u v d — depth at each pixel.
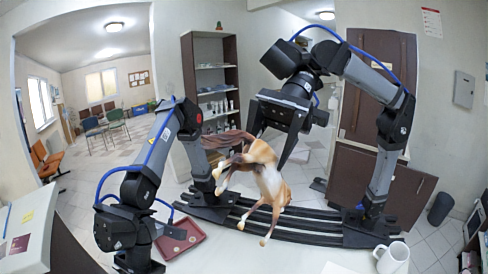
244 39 2.239
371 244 0.414
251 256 0.483
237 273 0.425
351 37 1.042
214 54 1.968
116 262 0.234
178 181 2.045
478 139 0.615
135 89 6.054
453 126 0.856
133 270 0.225
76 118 4.353
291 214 0.636
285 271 0.422
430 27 0.738
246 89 2.523
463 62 0.588
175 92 1.764
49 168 1.454
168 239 0.531
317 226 0.540
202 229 0.591
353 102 1.161
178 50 1.640
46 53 1.484
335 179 1.429
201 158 0.539
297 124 0.260
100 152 2.998
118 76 5.365
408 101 0.279
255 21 2.280
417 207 0.878
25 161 0.641
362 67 0.286
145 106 6.230
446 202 0.936
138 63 5.817
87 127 2.709
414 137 1.220
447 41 0.654
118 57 4.954
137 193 0.269
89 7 0.798
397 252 0.340
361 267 0.376
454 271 0.387
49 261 0.101
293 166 2.356
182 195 0.731
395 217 0.490
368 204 0.435
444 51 0.724
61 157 1.873
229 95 2.220
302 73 0.317
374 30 0.899
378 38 0.898
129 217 0.231
